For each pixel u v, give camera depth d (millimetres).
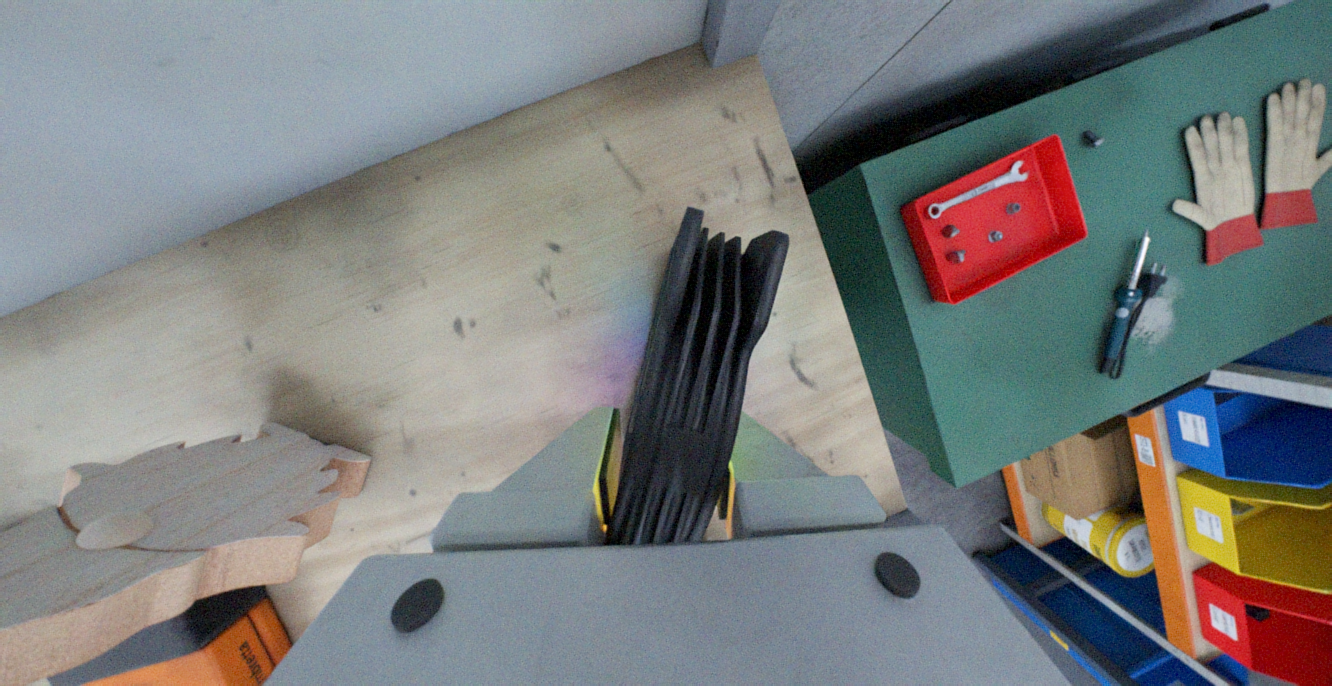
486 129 179
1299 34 491
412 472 194
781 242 76
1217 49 484
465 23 120
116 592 101
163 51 91
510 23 127
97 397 177
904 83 481
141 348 176
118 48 86
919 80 493
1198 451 663
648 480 80
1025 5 359
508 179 182
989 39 427
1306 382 495
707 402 81
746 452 87
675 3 148
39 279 155
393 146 168
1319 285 540
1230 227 511
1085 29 553
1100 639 964
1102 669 877
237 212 167
